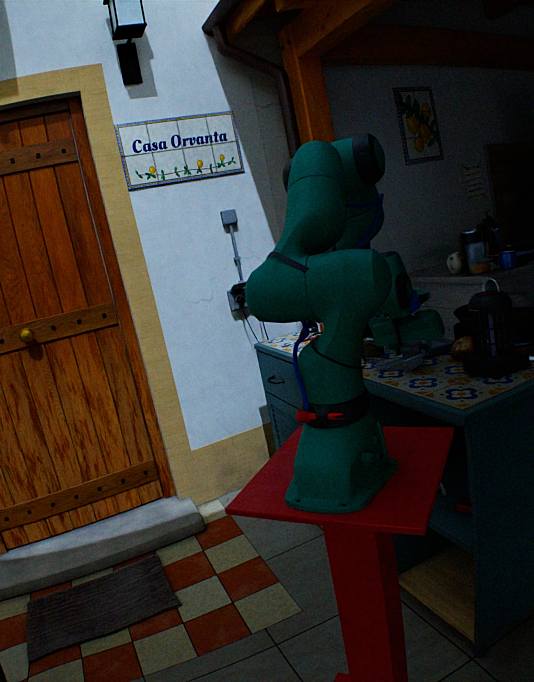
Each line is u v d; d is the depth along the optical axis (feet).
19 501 7.555
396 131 9.266
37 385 7.516
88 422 7.866
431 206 9.750
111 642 5.502
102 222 7.599
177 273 7.934
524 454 3.943
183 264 7.957
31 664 5.219
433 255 9.886
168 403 8.074
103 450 8.000
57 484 7.767
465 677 4.084
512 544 4.035
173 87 7.612
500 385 3.945
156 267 7.797
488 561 3.932
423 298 4.494
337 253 2.614
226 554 6.949
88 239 7.594
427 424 5.237
